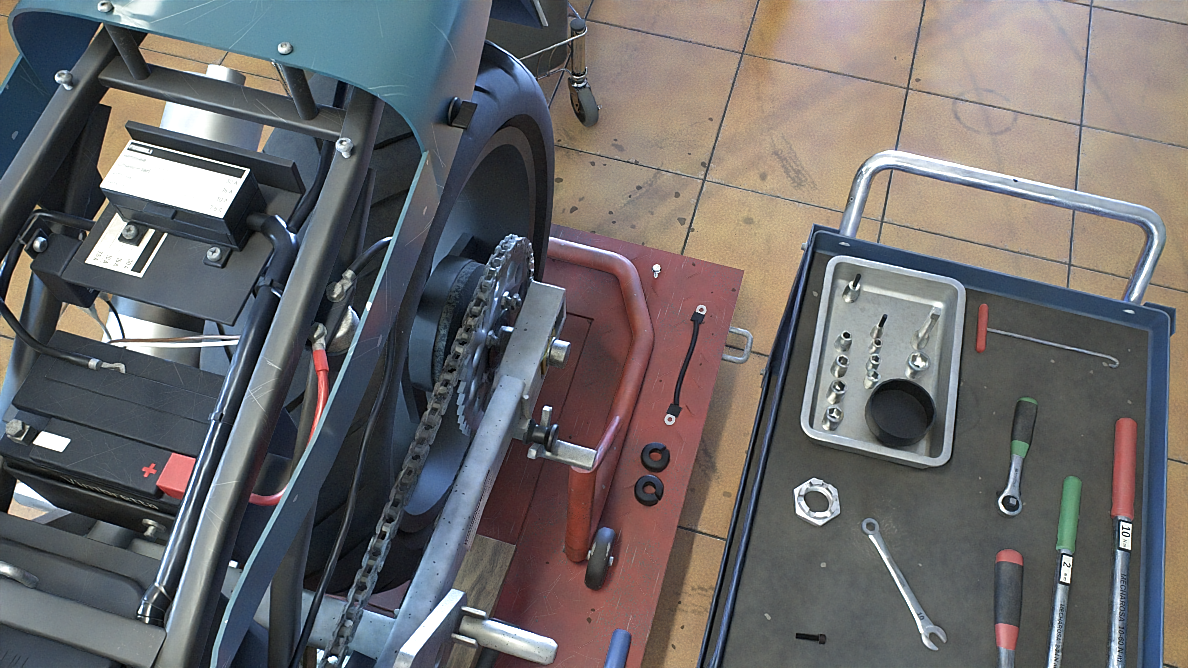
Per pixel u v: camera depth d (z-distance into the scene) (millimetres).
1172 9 2137
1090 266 1828
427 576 926
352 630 863
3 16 2128
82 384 660
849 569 1054
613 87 2034
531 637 925
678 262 1594
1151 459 1108
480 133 943
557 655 1304
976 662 1009
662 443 1446
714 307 1555
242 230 652
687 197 1903
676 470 1426
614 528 1386
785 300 1794
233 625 543
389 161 868
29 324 700
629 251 1604
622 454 1438
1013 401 1147
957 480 1101
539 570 1358
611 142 1966
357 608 871
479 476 992
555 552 1370
